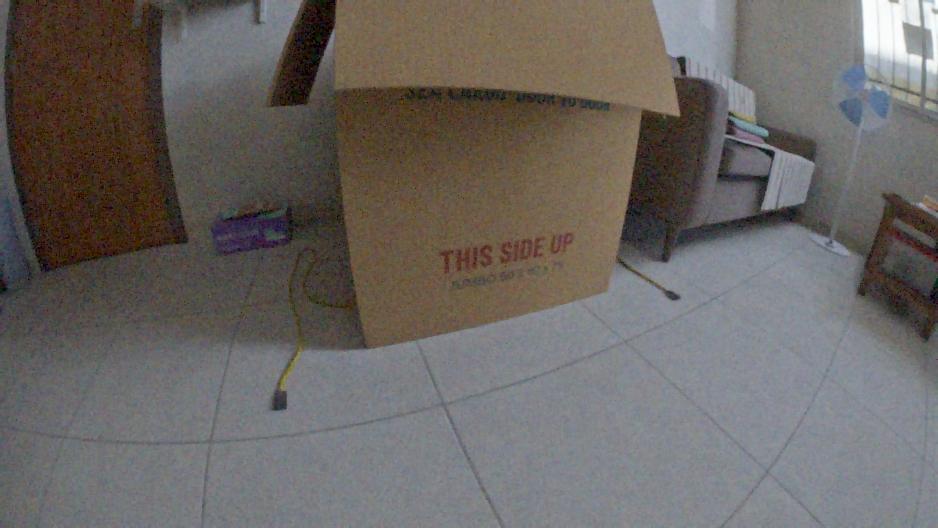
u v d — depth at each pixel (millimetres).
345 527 291
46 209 575
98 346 434
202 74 786
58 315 459
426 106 459
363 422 449
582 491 353
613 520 307
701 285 849
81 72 497
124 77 625
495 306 679
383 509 323
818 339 571
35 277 573
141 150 773
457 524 314
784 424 381
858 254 1145
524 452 417
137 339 499
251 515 270
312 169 1111
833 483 234
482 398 511
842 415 345
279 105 443
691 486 330
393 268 551
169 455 300
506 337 655
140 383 399
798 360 520
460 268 604
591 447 418
